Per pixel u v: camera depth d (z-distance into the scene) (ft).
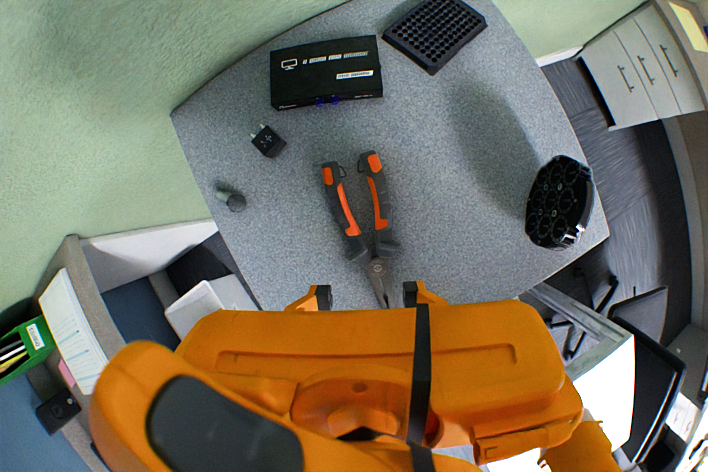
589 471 0.994
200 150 1.118
